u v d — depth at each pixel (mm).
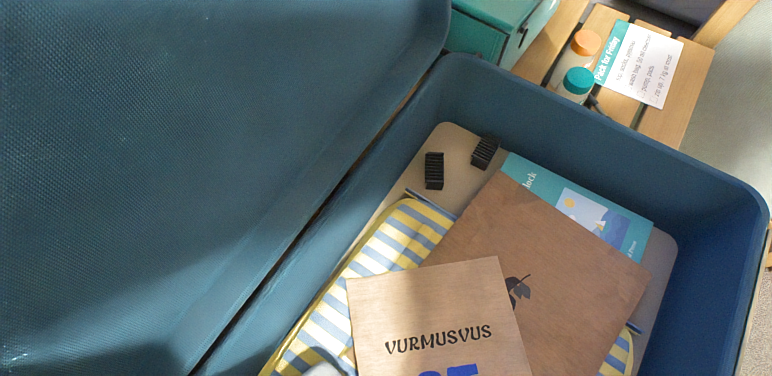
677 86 621
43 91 187
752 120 733
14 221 199
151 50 220
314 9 313
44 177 202
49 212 211
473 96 511
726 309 361
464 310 436
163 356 317
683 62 643
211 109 271
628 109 600
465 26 523
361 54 394
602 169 485
